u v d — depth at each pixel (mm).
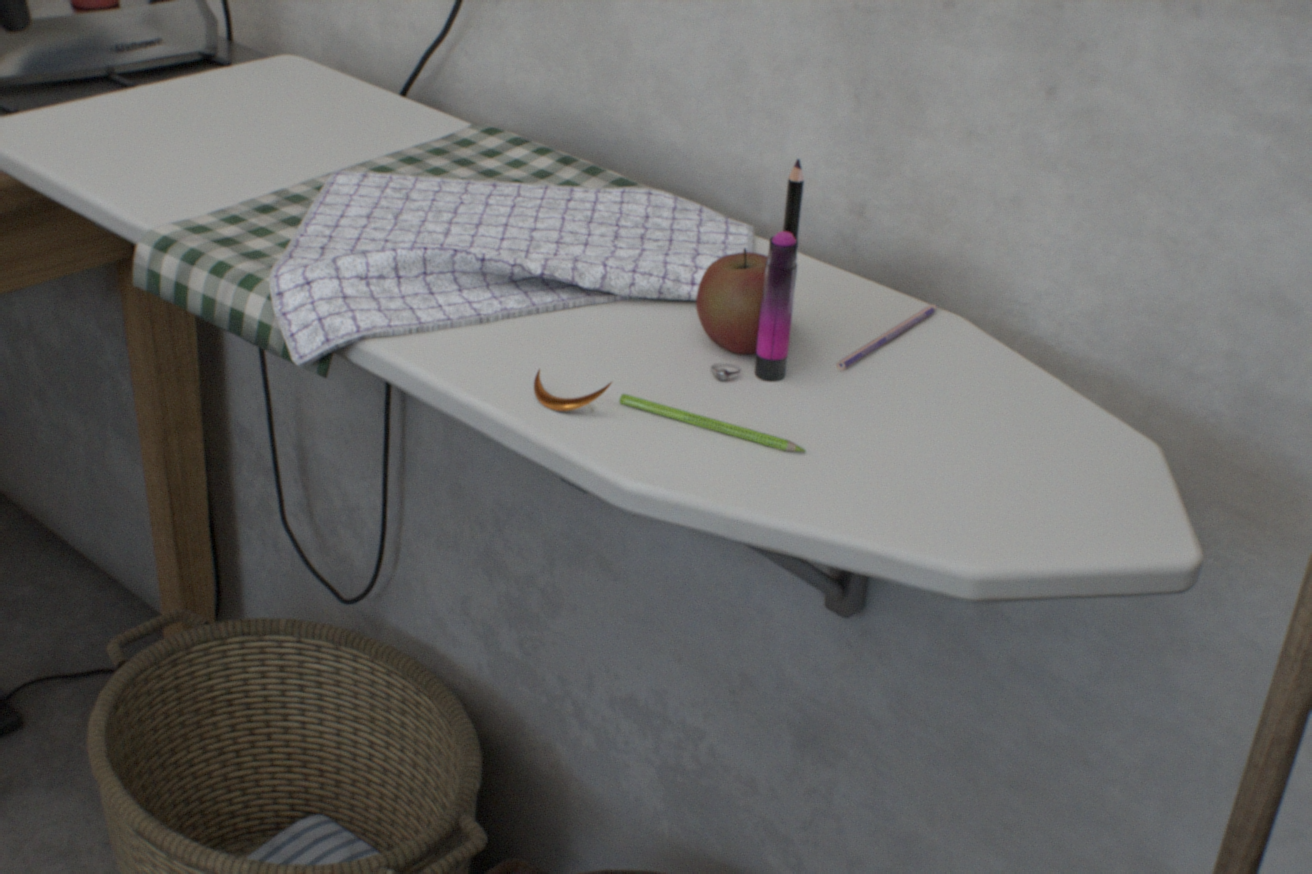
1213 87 1000
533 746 1747
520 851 1835
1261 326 1031
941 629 1298
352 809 1866
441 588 1766
